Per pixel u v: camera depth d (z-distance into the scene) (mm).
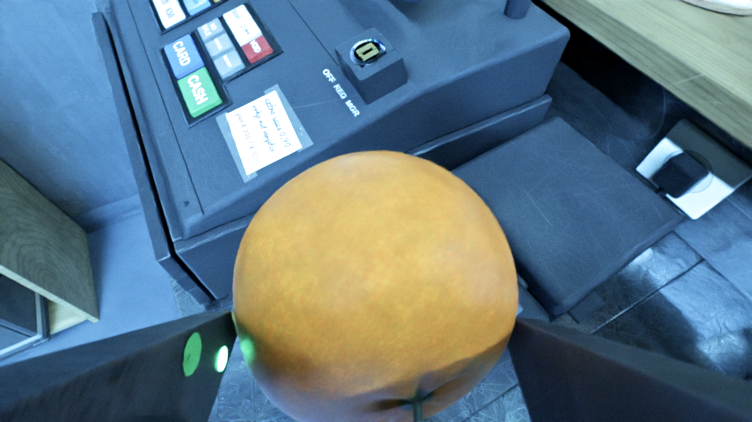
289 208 86
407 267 74
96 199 1414
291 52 378
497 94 388
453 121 385
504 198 325
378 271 73
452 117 379
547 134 368
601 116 503
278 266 80
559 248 300
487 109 399
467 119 395
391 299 73
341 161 96
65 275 1214
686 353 395
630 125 473
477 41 361
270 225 86
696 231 452
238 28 401
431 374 81
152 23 445
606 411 64
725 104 310
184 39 410
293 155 320
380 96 329
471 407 362
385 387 78
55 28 979
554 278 285
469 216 86
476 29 371
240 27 401
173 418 72
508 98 403
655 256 457
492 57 348
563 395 78
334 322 73
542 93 430
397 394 81
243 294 87
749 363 392
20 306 1127
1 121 1075
